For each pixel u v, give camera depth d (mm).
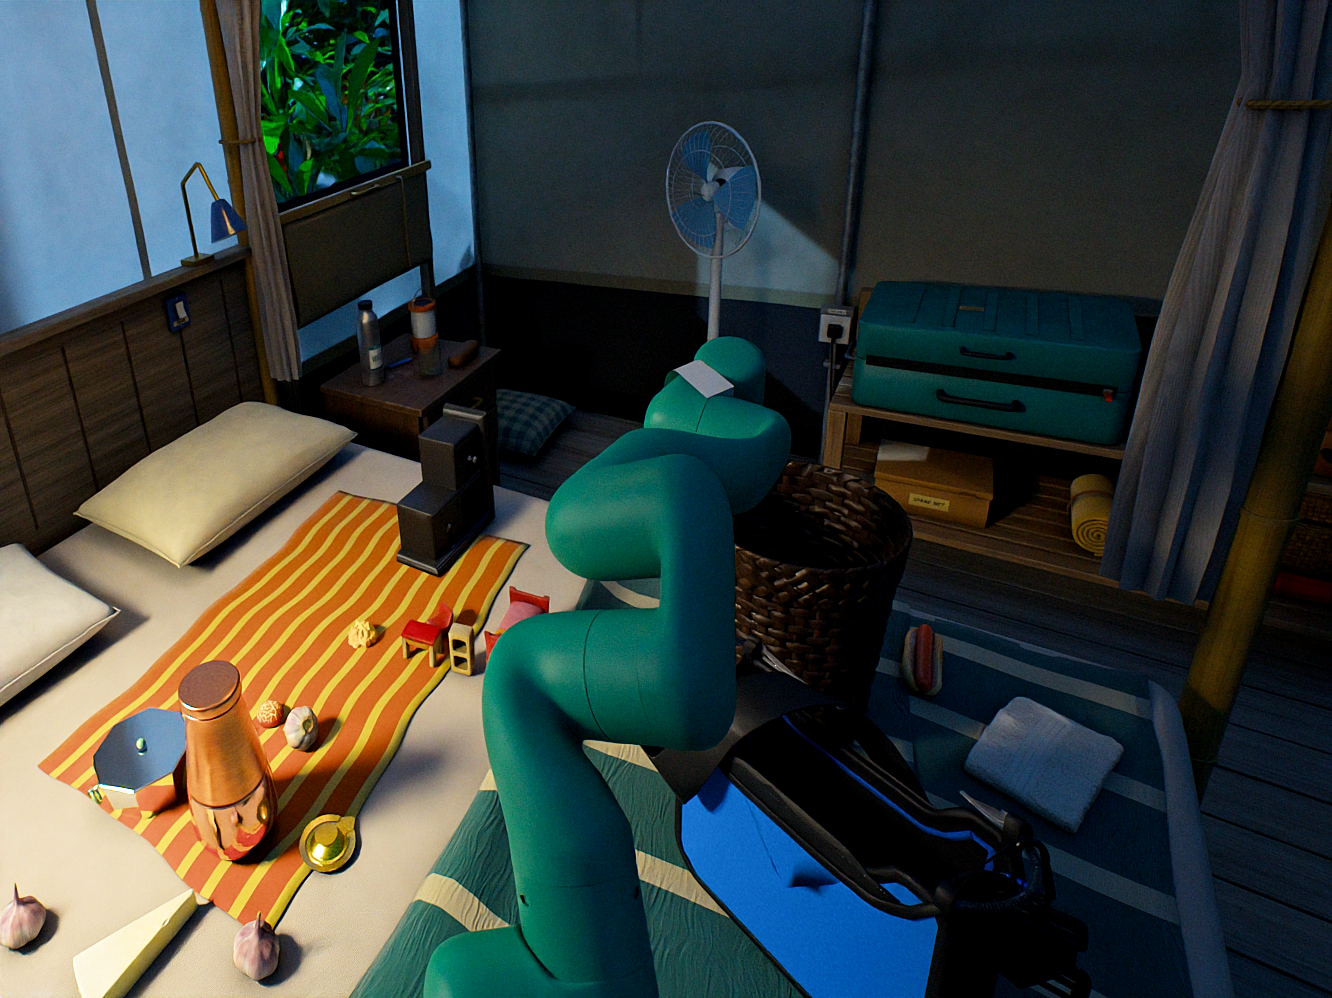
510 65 3009
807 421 2718
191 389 2109
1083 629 1932
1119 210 2033
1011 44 2075
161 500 1689
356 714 1239
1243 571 1045
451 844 990
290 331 2191
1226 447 1012
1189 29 1853
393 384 2383
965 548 2042
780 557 1200
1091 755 988
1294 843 1431
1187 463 1035
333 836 1032
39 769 1224
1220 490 1028
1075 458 2264
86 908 1011
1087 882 882
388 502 1785
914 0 2165
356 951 920
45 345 1763
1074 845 920
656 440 696
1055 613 1989
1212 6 1820
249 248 2159
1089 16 1957
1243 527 1037
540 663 570
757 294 2685
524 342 3374
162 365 2026
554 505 640
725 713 505
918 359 1986
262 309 2214
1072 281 2134
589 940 482
